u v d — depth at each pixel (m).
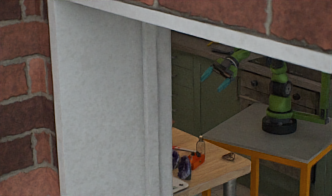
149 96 1.516
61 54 1.367
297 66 4.575
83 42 1.392
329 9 0.855
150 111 1.528
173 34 5.387
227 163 3.249
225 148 3.543
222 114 5.007
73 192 1.465
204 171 3.175
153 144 1.556
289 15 0.904
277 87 3.556
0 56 1.366
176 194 2.983
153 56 1.497
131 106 1.507
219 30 1.007
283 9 0.910
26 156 1.457
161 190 1.622
